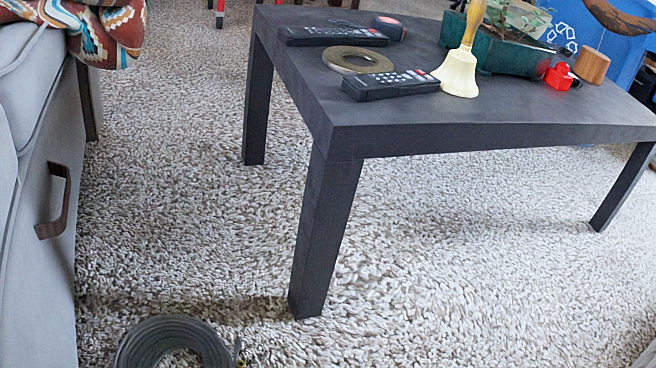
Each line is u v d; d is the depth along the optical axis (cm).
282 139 111.3
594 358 68.6
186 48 151.4
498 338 71.2
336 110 46.3
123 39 58.1
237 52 155.2
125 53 60.9
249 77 85.5
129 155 93.0
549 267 89.9
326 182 48.5
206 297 67.3
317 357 62.6
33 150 45.4
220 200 87.7
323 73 54.1
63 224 45.0
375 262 82.3
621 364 67.3
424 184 107.3
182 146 100.2
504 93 63.3
